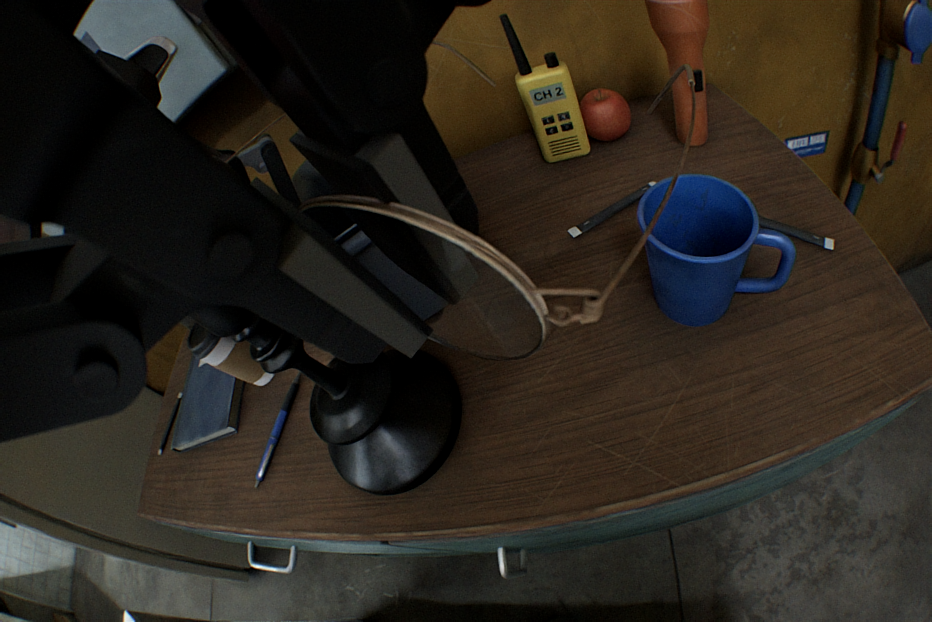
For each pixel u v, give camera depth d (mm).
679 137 355
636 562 785
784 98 394
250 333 193
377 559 1060
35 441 578
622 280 306
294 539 337
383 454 277
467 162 500
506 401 294
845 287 207
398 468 275
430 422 284
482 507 256
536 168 432
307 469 337
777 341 221
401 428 280
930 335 148
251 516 334
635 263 308
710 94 386
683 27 234
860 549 499
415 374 307
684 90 298
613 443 243
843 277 211
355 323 59
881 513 507
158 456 474
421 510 273
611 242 330
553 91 343
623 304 294
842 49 290
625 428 244
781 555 616
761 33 319
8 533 1339
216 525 348
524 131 489
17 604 1045
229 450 401
